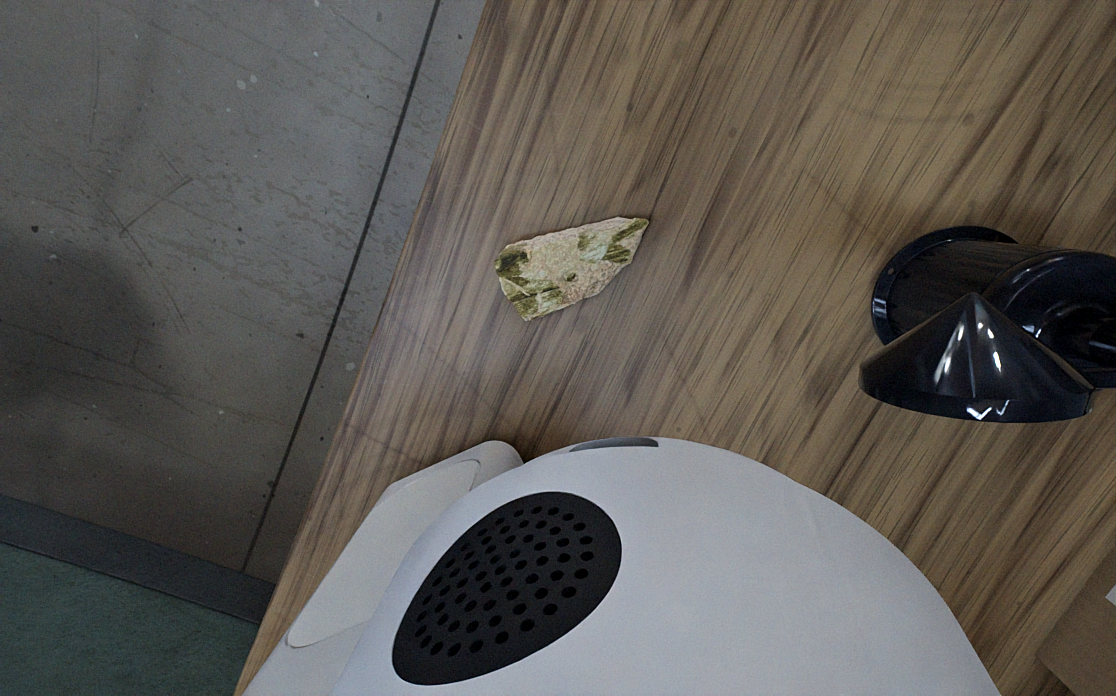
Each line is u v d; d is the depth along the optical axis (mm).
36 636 1118
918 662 53
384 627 63
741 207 344
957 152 334
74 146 1196
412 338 369
